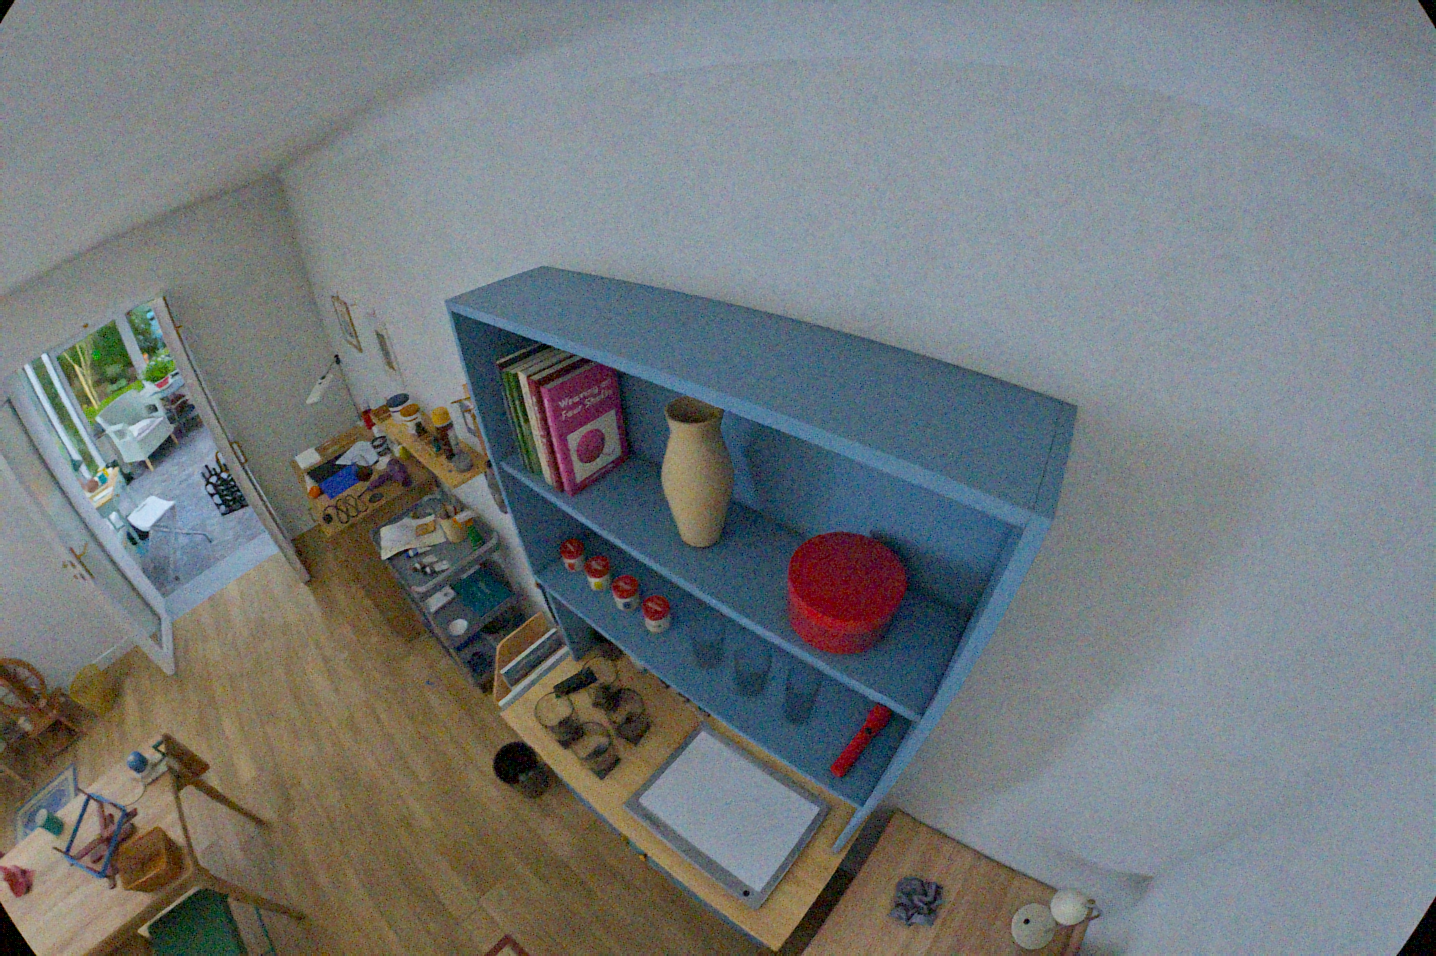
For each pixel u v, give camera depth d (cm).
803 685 97.7
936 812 103.4
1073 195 38.4
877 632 62.9
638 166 69.3
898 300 56.1
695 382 52.0
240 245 221.4
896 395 49.3
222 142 66.4
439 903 143.7
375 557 216.9
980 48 36.1
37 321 129.7
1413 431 22.2
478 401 93.7
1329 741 35.5
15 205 27.4
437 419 156.0
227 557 290.5
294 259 253.3
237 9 20.1
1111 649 56.8
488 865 159.7
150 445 385.4
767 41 47.9
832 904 149.9
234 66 31.2
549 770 196.4
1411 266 18.1
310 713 205.0
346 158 140.7
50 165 25.1
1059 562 57.3
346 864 148.7
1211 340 35.4
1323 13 12.2
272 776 173.1
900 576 65.1
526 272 92.1
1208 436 39.0
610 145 70.3
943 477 38.8
